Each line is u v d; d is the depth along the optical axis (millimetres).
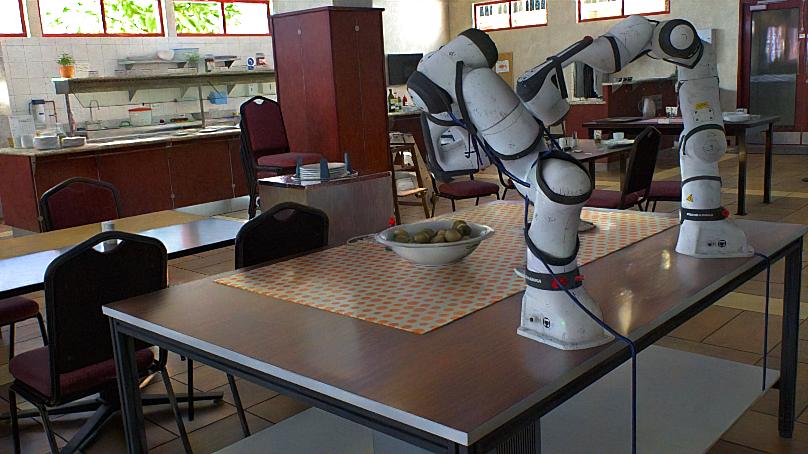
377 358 1600
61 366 2362
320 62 6102
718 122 2190
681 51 2127
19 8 9384
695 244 2270
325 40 6015
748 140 11730
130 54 10396
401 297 2020
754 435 2764
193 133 7831
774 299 4284
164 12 10725
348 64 6133
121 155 7228
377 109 6419
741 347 3606
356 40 6172
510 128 1572
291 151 6567
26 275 2656
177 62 10878
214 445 2928
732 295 4399
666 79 10289
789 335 2667
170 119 10721
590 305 1634
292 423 2548
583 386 1544
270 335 1785
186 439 2693
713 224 2261
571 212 1583
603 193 5280
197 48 10811
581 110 9840
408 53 14416
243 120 5986
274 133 6157
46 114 9657
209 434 3023
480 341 1665
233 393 2797
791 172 8812
